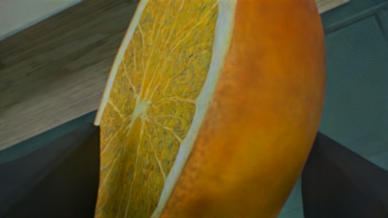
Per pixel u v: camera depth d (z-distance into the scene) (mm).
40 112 796
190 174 84
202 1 101
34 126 816
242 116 84
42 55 722
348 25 764
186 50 101
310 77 91
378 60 708
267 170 89
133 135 114
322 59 97
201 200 85
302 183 115
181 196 85
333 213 91
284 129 88
